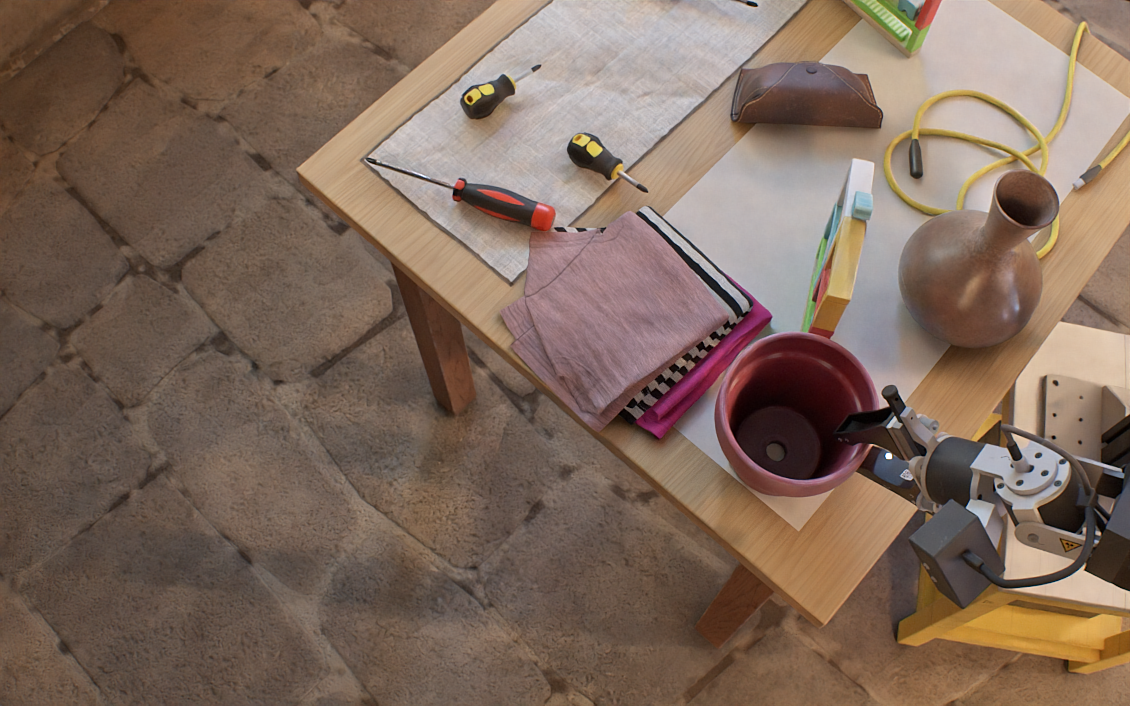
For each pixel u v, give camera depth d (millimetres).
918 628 1545
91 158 2025
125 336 1874
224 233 1960
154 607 1681
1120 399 1270
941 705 1627
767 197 1157
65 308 1895
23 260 1934
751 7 1262
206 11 2170
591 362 1052
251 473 1776
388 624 1676
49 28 2127
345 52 2124
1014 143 1189
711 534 1025
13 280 1917
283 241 1951
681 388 1049
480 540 1732
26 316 1893
